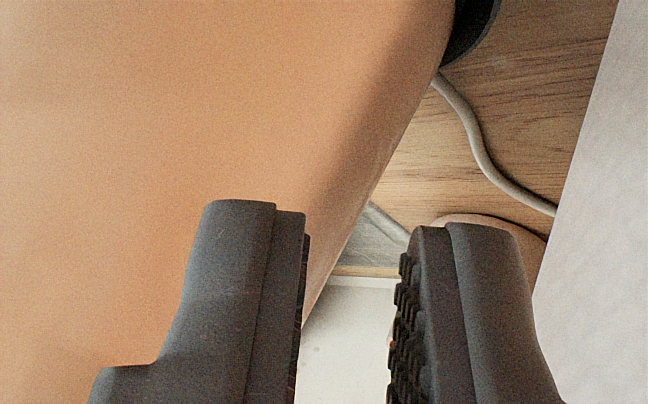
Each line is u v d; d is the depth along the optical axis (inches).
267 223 3.97
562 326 8.68
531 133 17.51
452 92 16.60
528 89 16.25
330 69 10.47
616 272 8.43
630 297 8.17
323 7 10.41
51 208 9.18
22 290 8.96
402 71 11.54
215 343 3.22
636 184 8.79
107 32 9.69
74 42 9.67
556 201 19.59
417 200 21.94
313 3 10.34
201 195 9.54
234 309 3.42
